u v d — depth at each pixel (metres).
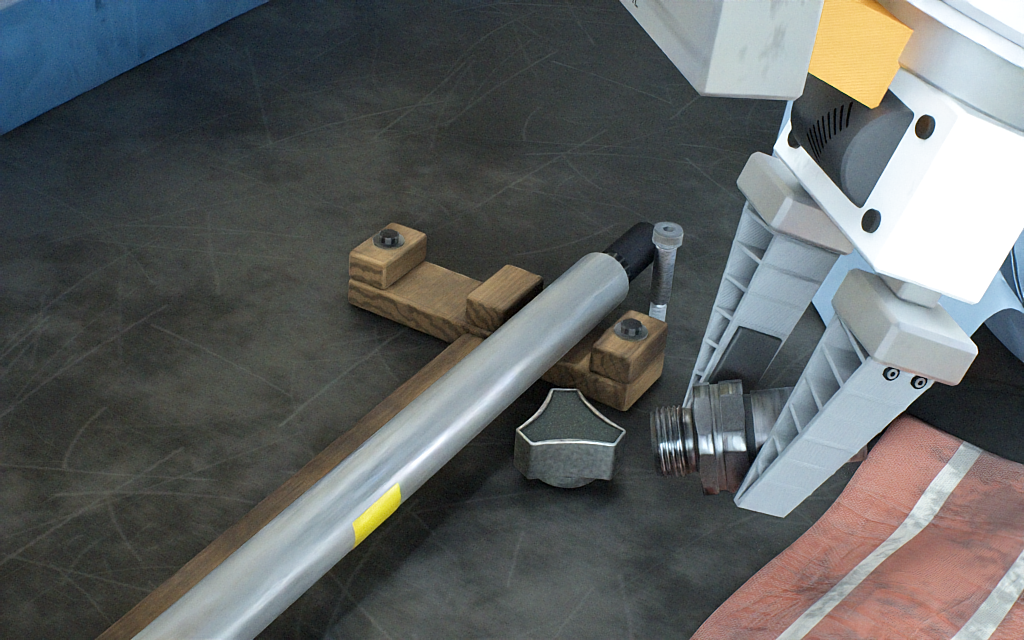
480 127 0.791
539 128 0.794
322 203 0.722
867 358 0.417
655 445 0.466
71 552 0.527
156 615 0.492
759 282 0.472
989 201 0.410
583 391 0.614
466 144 0.776
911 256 0.413
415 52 0.857
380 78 0.828
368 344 0.635
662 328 0.615
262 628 0.477
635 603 0.526
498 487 0.570
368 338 0.639
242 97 0.802
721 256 0.707
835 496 0.577
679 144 0.790
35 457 0.565
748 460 0.458
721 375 0.483
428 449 0.537
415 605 0.519
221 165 0.744
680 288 0.684
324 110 0.795
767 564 0.542
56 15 0.758
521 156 0.769
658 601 0.528
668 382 0.628
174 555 0.529
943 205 0.407
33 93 0.763
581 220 0.724
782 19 0.357
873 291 0.418
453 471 0.575
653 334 0.610
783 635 0.505
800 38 0.360
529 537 0.549
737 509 0.568
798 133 0.440
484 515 0.557
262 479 0.565
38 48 0.755
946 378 0.418
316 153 0.759
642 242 0.654
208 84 0.811
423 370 0.606
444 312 0.635
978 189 0.407
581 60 0.862
